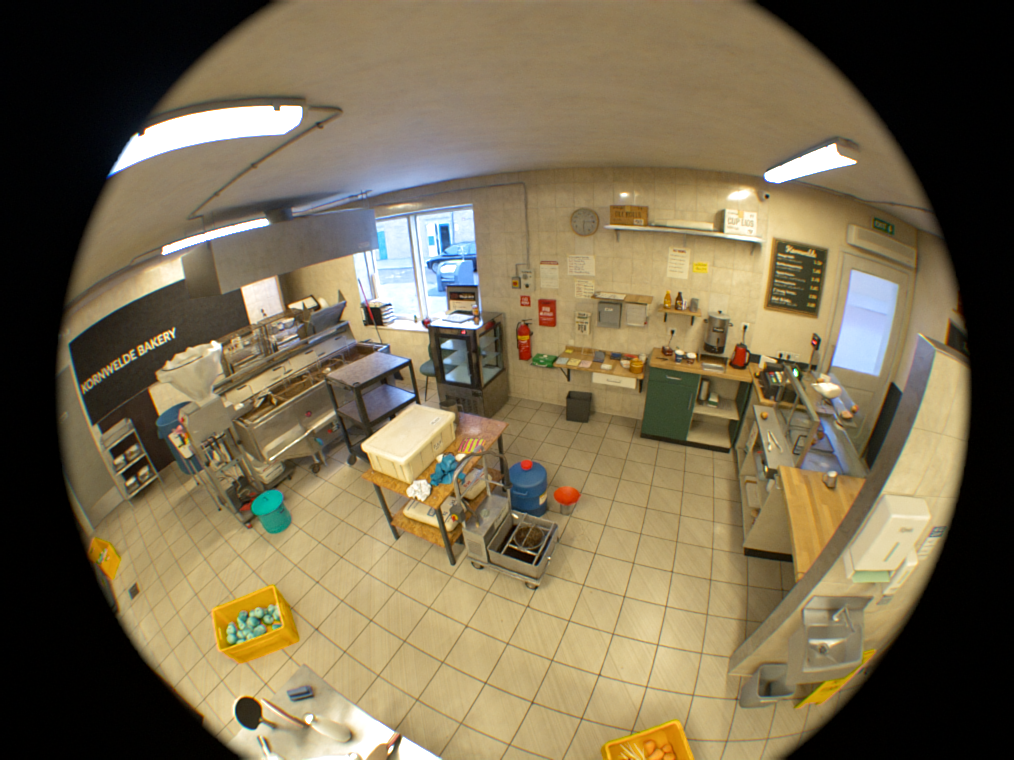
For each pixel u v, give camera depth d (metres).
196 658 1.367
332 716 0.813
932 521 0.590
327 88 0.692
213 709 1.028
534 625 1.989
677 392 3.247
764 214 2.503
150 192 0.807
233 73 0.381
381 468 2.306
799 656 0.862
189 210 1.543
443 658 1.791
